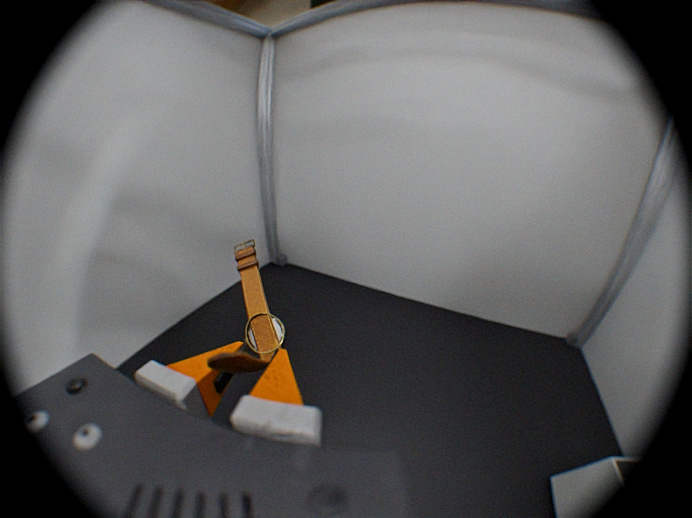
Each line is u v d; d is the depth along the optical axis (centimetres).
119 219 23.2
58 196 11.0
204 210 42.0
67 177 11.6
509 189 30.6
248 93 39.9
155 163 27.1
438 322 44.1
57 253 12.3
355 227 51.1
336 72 34.9
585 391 18.0
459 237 40.0
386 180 42.5
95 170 16.0
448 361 34.3
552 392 21.5
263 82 40.2
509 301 38.9
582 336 26.9
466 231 38.7
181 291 40.2
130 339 27.4
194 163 35.6
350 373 33.3
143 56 13.8
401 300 51.7
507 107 23.5
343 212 50.8
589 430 11.5
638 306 12.8
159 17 11.1
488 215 35.0
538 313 35.4
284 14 40.8
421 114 32.7
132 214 25.7
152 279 32.6
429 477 15.9
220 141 39.4
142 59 14.0
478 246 38.5
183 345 34.2
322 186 50.4
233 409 24.8
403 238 46.4
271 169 54.3
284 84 41.2
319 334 41.5
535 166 25.6
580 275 26.4
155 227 31.3
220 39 24.4
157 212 31.0
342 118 40.2
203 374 5.7
